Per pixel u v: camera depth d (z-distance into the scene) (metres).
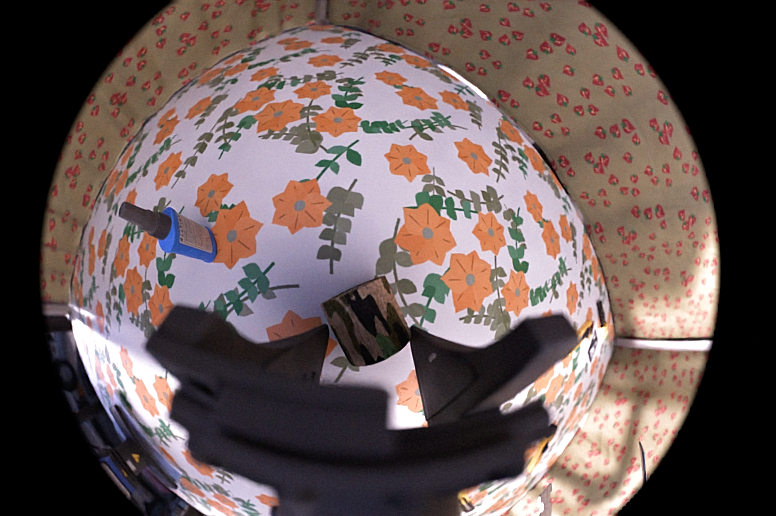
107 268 0.092
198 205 0.145
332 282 0.167
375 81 0.203
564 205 0.259
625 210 0.163
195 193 0.144
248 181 0.159
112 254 0.098
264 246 0.158
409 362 0.172
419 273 0.182
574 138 0.185
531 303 0.210
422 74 0.225
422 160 0.197
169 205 0.135
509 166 0.230
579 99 0.114
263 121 0.167
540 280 0.218
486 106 0.245
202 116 0.148
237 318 0.146
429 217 0.191
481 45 0.158
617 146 0.106
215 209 0.149
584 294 0.251
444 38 0.182
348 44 0.210
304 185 0.170
